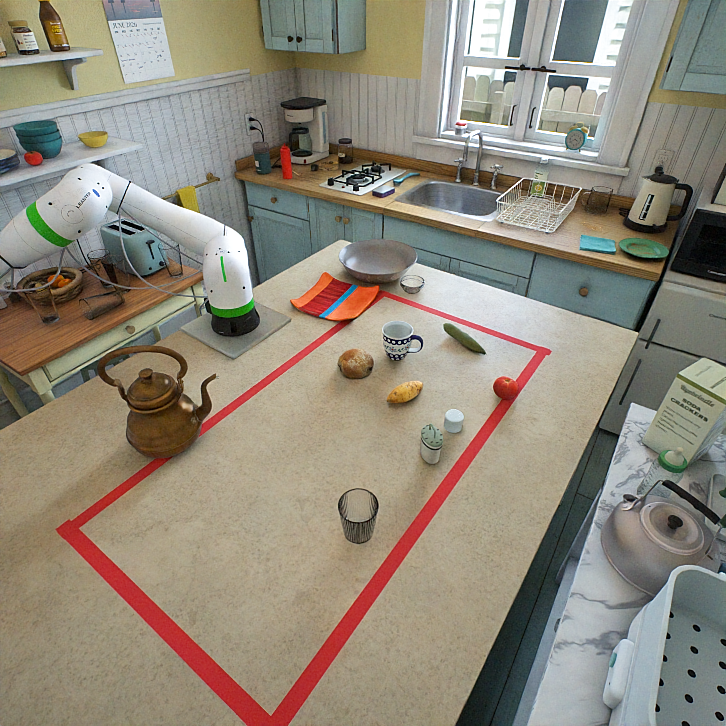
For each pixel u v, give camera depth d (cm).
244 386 134.0
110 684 77.3
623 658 77.3
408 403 128.4
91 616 85.6
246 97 273.8
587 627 86.8
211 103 256.2
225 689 76.7
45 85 190.6
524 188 257.2
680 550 87.9
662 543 89.0
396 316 161.6
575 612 88.8
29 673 78.6
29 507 103.4
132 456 114.4
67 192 118.6
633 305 200.6
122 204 139.1
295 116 278.8
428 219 228.6
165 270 221.9
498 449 115.7
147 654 80.8
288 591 89.0
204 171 267.3
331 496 105.4
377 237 256.2
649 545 90.0
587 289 207.8
